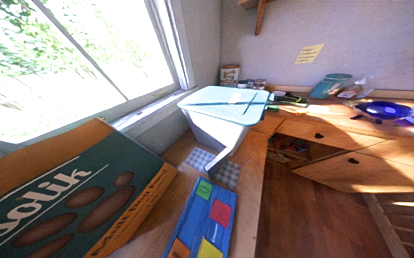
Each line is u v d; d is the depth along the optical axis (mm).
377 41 428
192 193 386
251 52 680
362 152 454
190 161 529
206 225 311
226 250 268
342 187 687
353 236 596
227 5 575
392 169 442
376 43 432
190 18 430
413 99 481
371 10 388
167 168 380
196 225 313
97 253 229
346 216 664
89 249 208
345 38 461
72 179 146
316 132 495
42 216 132
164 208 379
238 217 335
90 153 154
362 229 613
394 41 409
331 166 602
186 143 642
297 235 624
